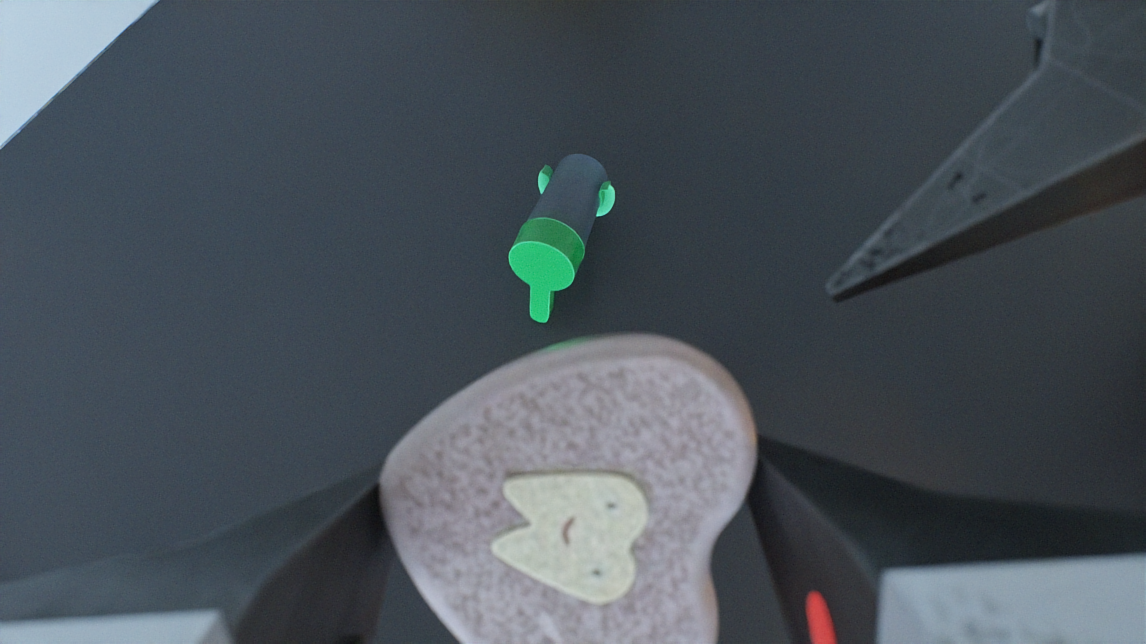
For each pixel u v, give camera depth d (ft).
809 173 1.281
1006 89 1.333
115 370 1.184
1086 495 1.071
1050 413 1.116
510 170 1.301
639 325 1.187
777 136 1.311
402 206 1.280
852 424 1.119
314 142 1.334
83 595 0.222
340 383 1.165
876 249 0.336
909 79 1.347
